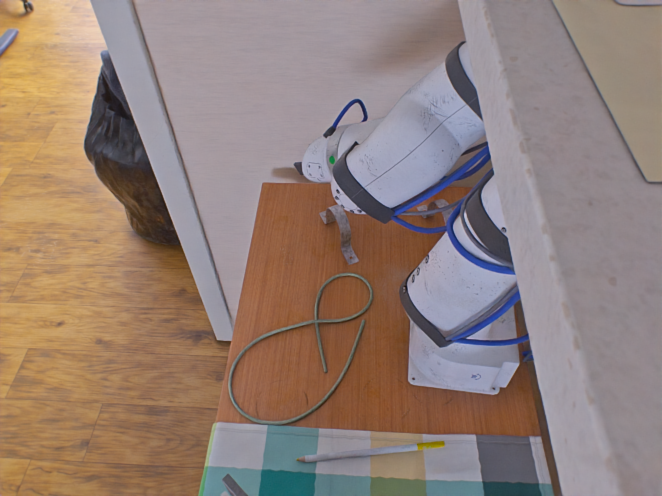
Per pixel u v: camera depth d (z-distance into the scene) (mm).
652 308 81
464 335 488
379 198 538
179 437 1439
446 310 480
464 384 735
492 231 379
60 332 1661
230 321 1537
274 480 675
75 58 2692
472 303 451
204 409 1488
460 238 416
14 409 1504
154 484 1363
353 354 786
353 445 700
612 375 74
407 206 541
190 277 1785
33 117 2383
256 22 828
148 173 1544
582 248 89
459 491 661
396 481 670
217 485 671
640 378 74
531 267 97
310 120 969
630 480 65
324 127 979
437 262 456
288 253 913
